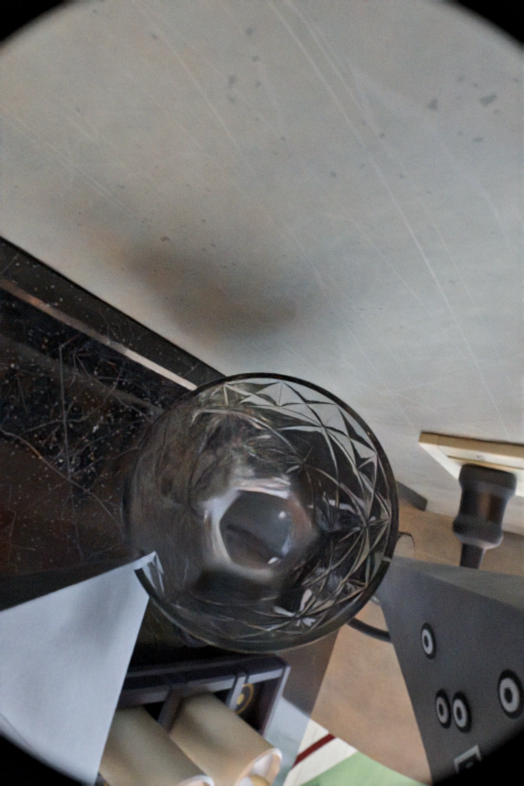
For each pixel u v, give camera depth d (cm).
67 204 11.3
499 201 6.4
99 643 8.3
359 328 12.9
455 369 13.4
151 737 23.5
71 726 6.5
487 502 20.9
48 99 7.3
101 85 6.7
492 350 11.3
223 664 35.8
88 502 26.7
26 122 8.2
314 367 18.1
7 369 22.4
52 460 24.7
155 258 13.0
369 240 8.7
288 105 6.1
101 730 7.8
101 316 18.7
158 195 9.6
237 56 5.5
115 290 17.1
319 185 7.6
